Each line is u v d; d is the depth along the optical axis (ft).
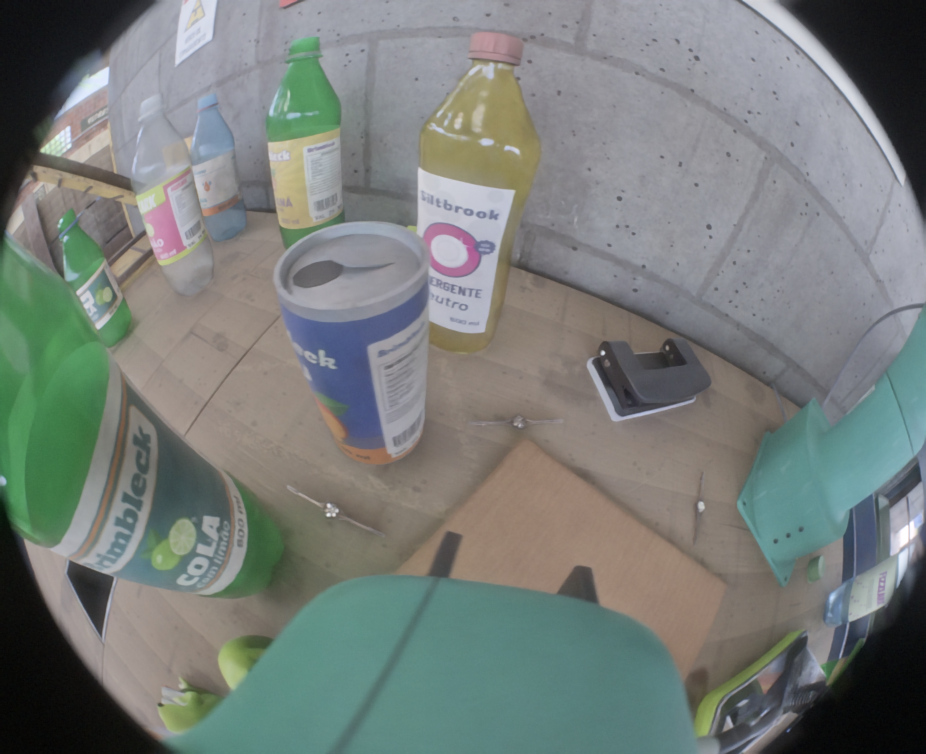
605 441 0.685
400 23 0.517
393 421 0.450
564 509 0.564
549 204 0.913
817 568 0.359
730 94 0.368
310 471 0.557
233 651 0.205
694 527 0.556
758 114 0.355
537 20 0.442
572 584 0.203
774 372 0.928
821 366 0.749
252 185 1.173
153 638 0.199
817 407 0.538
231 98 0.764
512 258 1.117
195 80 0.625
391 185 1.033
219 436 0.554
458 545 0.211
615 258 0.962
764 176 0.490
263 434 0.582
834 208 0.355
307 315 0.276
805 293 0.637
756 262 0.701
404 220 1.138
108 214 1.584
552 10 0.398
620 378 0.694
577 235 0.958
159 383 0.589
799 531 0.375
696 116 0.490
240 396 0.625
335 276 0.312
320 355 0.314
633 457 0.665
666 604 0.431
